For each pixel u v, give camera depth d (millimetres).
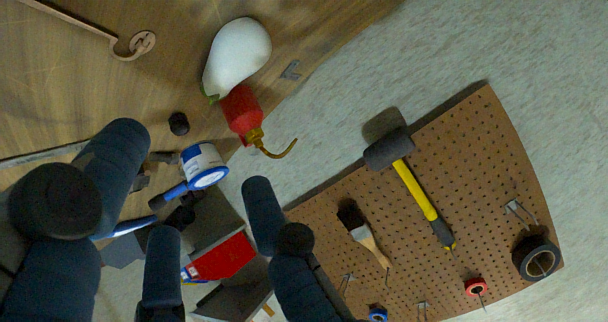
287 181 506
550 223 307
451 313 400
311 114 458
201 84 208
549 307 332
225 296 618
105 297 328
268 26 230
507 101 334
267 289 519
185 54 170
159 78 164
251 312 398
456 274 384
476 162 347
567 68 278
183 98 224
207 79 198
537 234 319
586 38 248
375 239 430
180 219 620
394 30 379
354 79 418
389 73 396
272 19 223
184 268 428
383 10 357
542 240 292
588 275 289
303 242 57
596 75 253
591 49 248
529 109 321
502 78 331
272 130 499
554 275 326
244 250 547
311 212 469
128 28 92
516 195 328
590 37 244
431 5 349
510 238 339
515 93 326
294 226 62
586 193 290
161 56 145
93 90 96
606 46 231
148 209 393
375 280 448
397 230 437
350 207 405
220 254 464
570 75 278
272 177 521
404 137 326
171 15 119
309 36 310
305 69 408
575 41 260
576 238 303
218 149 451
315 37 324
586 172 287
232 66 179
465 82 355
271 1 194
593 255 284
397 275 428
